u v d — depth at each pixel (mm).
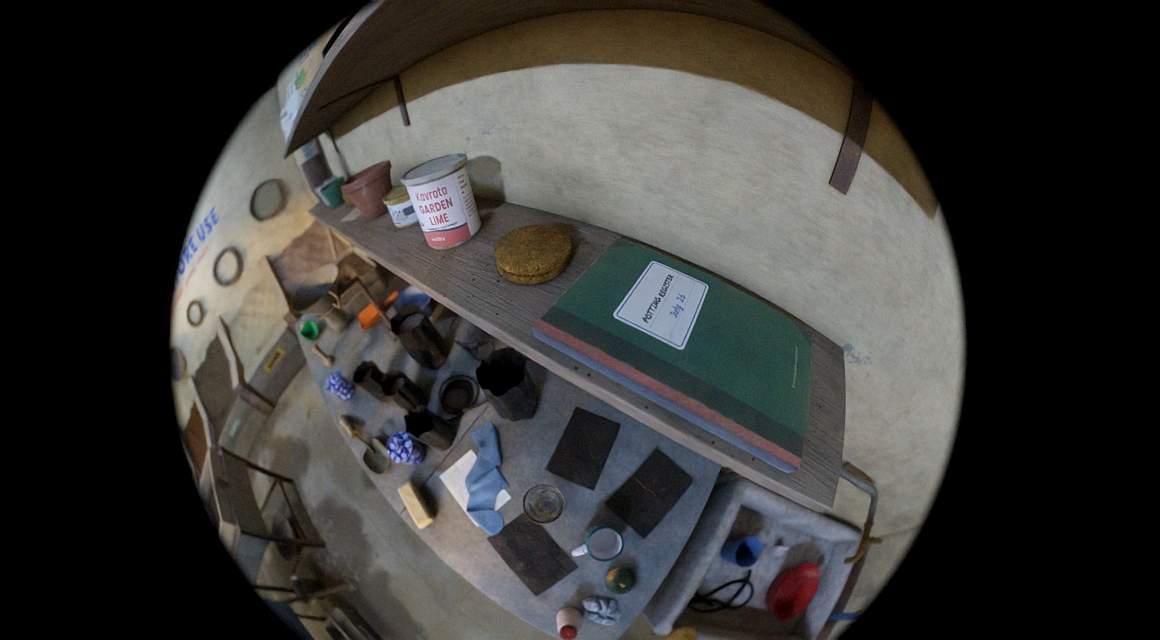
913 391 161
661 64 162
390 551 1038
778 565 559
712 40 106
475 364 842
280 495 1057
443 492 613
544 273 313
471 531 556
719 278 328
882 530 323
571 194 379
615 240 344
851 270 189
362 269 1018
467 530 557
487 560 513
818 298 248
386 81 277
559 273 325
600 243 370
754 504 680
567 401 765
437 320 956
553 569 503
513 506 599
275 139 811
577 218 411
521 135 331
